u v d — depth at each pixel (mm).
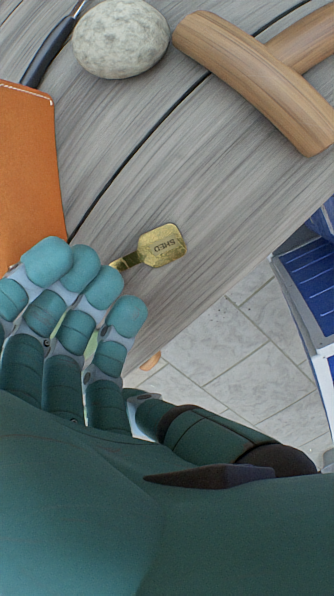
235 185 140
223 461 55
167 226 155
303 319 444
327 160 121
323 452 1425
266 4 79
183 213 152
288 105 90
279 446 55
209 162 137
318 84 101
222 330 1157
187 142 134
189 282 170
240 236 151
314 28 65
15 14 93
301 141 101
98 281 141
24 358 90
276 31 89
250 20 89
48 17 98
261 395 1276
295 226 142
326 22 60
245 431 66
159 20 78
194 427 78
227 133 128
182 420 89
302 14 76
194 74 115
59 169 153
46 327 114
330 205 402
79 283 127
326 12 56
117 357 142
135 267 172
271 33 91
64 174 154
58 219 160
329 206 410
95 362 139
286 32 73
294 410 1287
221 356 1216
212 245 157
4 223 112
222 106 121
